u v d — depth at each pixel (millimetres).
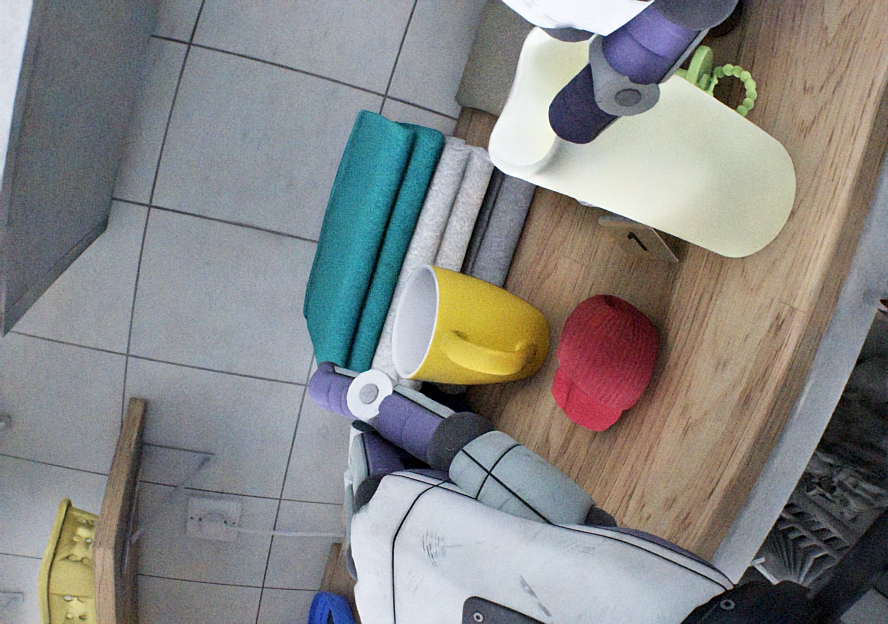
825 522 893
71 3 286
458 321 399
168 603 828
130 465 568
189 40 576
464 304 404
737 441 272
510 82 574
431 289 466
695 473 293
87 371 664
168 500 641
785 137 269
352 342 502
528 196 499
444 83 696
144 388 700
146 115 590
